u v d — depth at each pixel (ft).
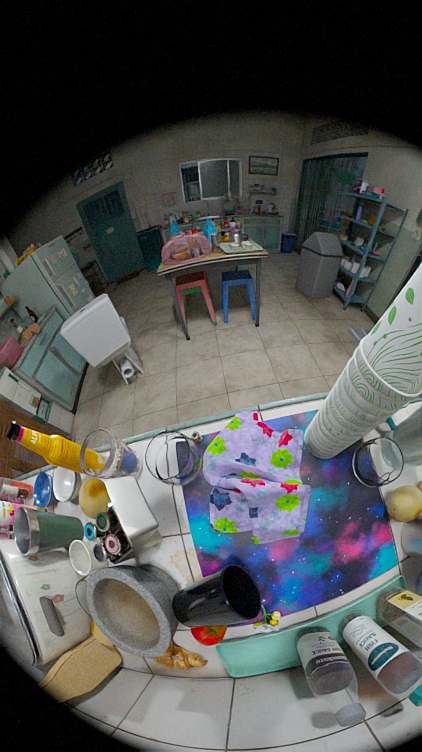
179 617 0.550
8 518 0.433
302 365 4.792
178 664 0.526
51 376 2.864
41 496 0.825
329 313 5.852
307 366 4.791
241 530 0.962
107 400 4.229
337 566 0.911
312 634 0.675
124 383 4.433
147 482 1.035
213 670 0.608
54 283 1.858
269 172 3.480
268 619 0.783
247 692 0.458
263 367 4.699
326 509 1.030
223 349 4.890
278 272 7.081
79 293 3.044
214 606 0.521
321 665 0.424
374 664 0.347
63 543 0.647
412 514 0.830
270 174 3.615
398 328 0.322
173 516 0.978
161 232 5.441
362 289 5.656
